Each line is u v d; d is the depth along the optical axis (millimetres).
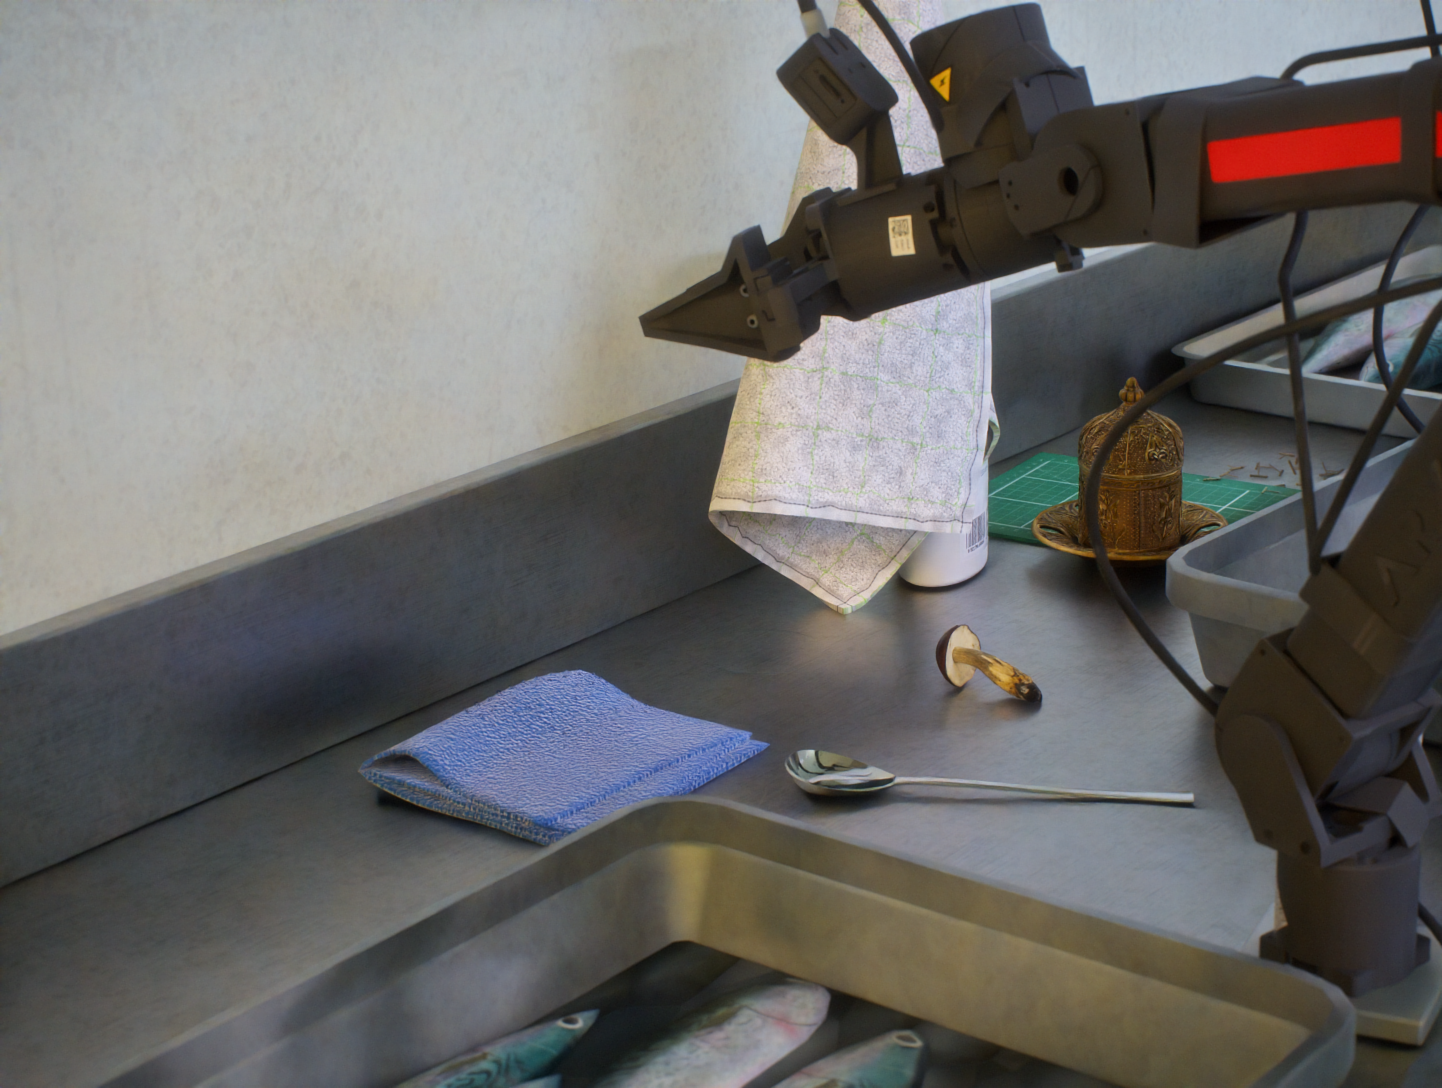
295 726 1530
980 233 1288
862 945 1240
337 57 1498
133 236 1416
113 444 1430
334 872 1404
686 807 1290
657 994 1247
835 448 1599
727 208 1769
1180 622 1701
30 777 1398
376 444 1572
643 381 1737
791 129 1803
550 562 1665
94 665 1416
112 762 1436
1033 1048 1188
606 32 1654
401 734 1570
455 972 1196
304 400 1525
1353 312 1094
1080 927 1171
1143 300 2126
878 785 1476
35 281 1375
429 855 1419
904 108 1572
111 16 1381
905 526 1626
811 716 1578
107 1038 1249
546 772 1485
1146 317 2133
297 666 1523
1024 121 1260
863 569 1740
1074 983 1175
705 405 1749
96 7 1373
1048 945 1185
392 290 1560
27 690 1386
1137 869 1380
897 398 1605
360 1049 1155
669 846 1293
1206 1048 1138
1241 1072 1129
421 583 1585
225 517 1496
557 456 1653
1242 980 1127
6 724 1380
